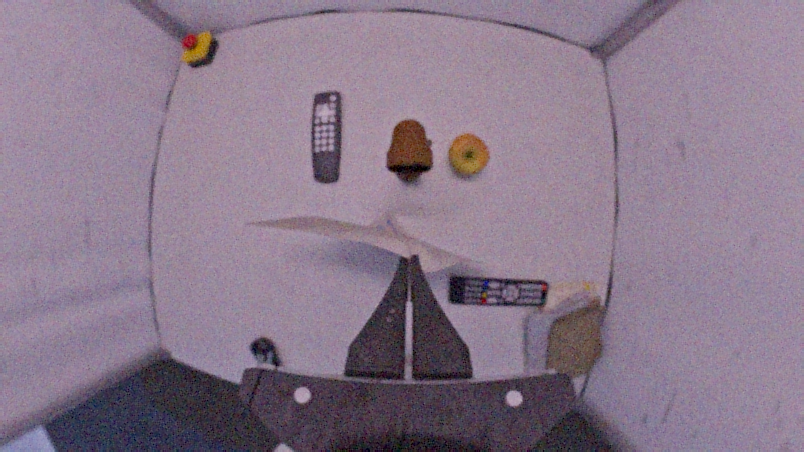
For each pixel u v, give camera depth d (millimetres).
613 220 456
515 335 461
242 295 461
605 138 452
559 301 427
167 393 1261
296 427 60
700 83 206
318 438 58
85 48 174
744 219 159
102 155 294
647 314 341
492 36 448
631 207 413
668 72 268
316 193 456
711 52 164
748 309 139
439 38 449
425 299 118
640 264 374
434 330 101
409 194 456
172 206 458
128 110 336
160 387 1261
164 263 461
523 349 462
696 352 211
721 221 200
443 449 57
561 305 428
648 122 350
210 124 454
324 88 452
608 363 409
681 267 274
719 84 170
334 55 450
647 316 340
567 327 407
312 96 452
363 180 456
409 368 429
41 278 160
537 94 451
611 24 343
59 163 193
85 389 202
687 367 218
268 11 420
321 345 463
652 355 299
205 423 1264
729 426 107
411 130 253
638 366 325
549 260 458
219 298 462
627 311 396
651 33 277
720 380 151
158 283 462
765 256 122
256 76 451
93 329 268
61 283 203
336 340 463
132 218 401
